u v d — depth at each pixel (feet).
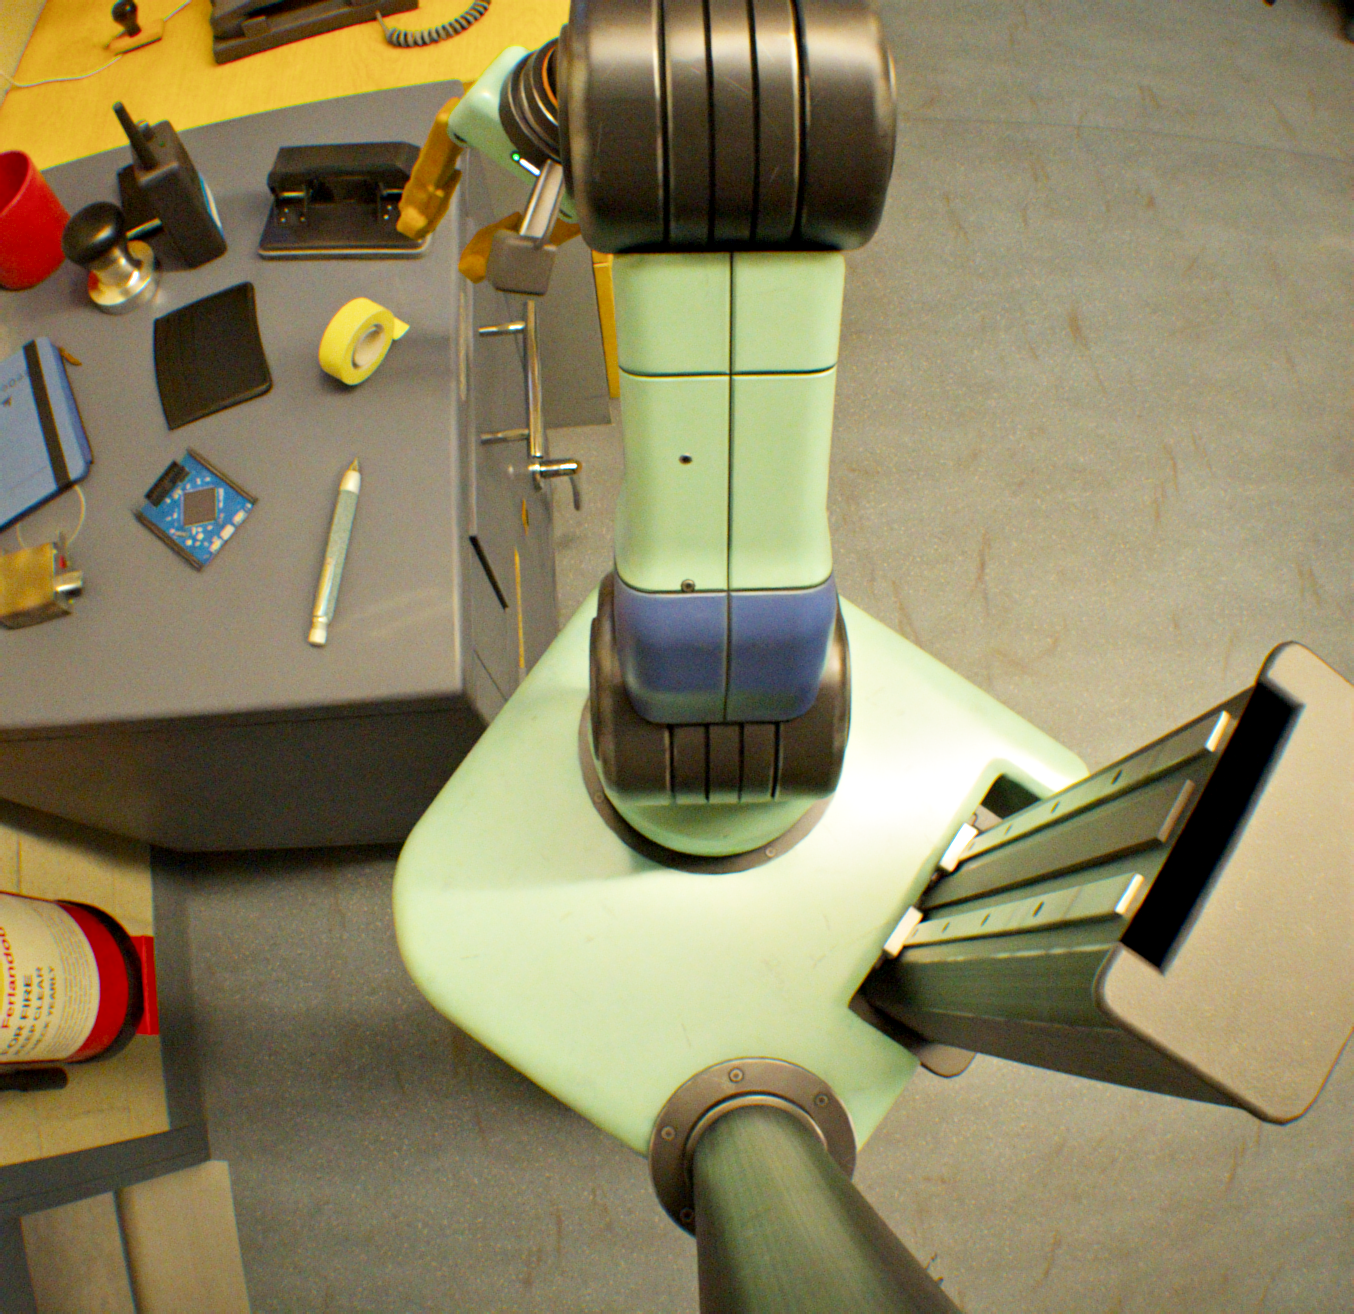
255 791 3.240
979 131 5.796
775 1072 1.575
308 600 2.383
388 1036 4.653
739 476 0.992
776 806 1.485
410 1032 4.657
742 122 0.729
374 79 3.047
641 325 0.882
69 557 2.413
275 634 2.366
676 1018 1.620
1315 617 5.042
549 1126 4.547
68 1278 3.711
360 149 2.449
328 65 3.073
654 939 1.650
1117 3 6.139
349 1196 4.466
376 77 3.049
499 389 3.159
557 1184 4.480
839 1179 0.982
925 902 1.683
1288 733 0.790
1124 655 5.015
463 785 1.720
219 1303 4.300
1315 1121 4.407
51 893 3.579
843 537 5.181
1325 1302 4.136
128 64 3.140
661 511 1.020
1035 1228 4.365
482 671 2.580
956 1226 4.385
